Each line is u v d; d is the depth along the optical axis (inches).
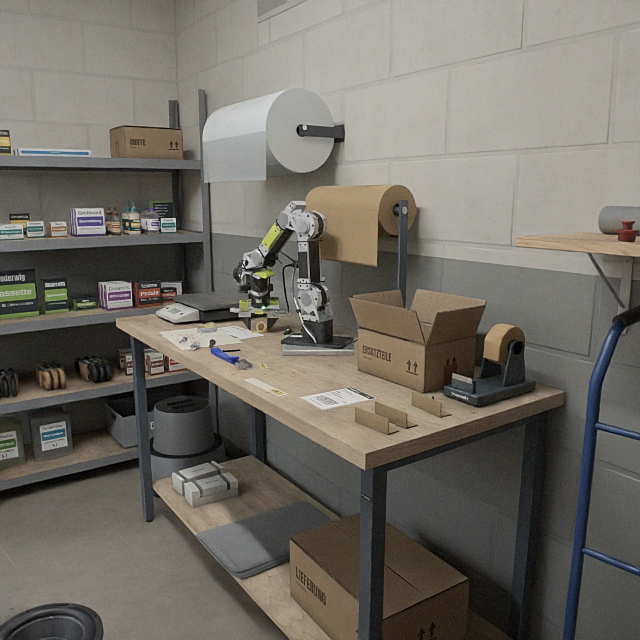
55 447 116.17
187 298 96.54
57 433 115.97
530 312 62.03
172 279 135.42
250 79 103.07
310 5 86.64
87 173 121.26
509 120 61.31
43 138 115.47
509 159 61.91
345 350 73.28
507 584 68.67
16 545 94.86
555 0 55.42
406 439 47.87
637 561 55.18
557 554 62.54
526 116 59.61
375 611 50.71
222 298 96.49
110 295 114.44
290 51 92.21
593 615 59.67
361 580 50.75
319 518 89.79
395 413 50.77
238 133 83.34
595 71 53.16
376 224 70.01
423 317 68.23
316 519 89.46
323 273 91.84
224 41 109.18
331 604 64.73
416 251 74.79
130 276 129.83
